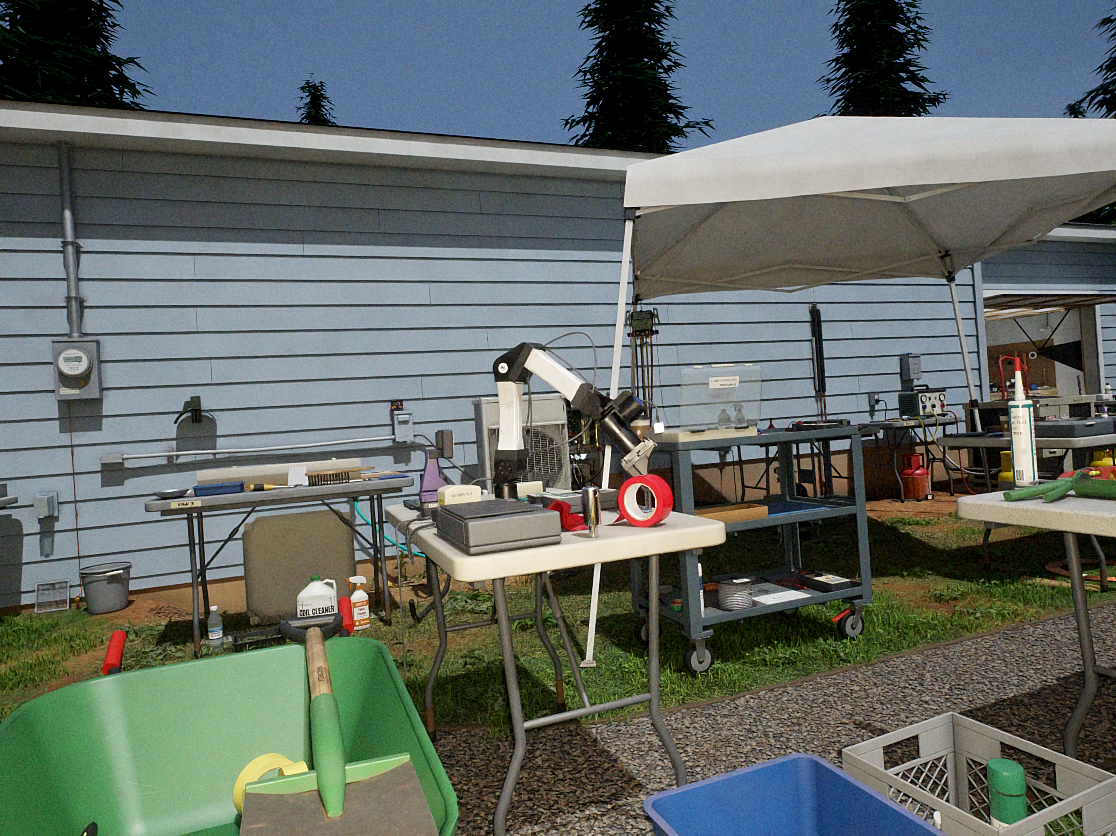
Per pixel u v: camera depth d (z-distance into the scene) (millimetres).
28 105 4183
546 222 5688
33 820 1031
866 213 4908
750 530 5517
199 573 3430
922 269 5361
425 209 5327
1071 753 1644
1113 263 10087
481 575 1313
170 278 4694
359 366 5123
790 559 3280
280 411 4925
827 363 6682
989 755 1477
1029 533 4621
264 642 3302
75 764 1182
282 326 4938
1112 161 2960
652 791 1842
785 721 2176
